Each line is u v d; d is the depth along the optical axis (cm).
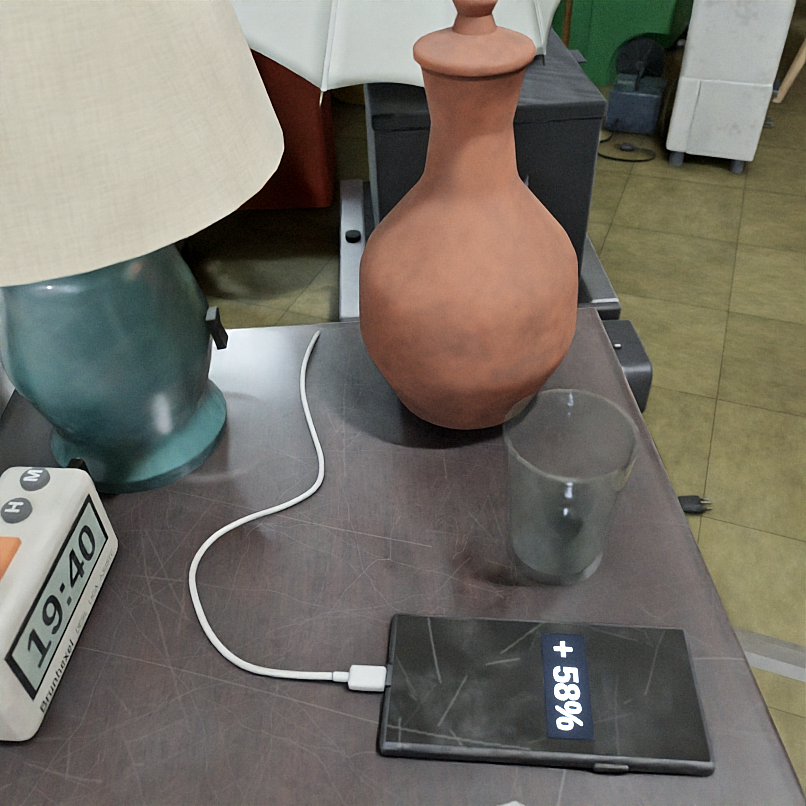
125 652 42.1
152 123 33.0
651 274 178.3
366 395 57.5
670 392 147.6
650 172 217.1
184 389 48.2
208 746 38.2
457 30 40.7
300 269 184.3
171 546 47.5
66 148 31.4
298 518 48.8
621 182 213.1
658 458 51.9
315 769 37.2
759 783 36.1
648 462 51.6
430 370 47.8
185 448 51.1
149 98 32.7
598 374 58.5
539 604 43.6
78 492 41.8
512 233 45.2
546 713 37.8
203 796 36.4
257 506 49.7
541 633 41.0
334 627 42.9
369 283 48.2
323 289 177.6
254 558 46.6
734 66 197.1
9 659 35.4
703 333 161.1
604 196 207.3
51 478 42.1
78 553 41.4
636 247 187.4
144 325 44.2
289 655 41.7
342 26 109.6
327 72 110.1
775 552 119.2
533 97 129.2
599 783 36.3
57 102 30.6
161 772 37.3
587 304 149.9
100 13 30.5
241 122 37.4
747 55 194.6
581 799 35.8
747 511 125.4
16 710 36.5
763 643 107.0
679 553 46.0
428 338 46.5
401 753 37.2
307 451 53.3
